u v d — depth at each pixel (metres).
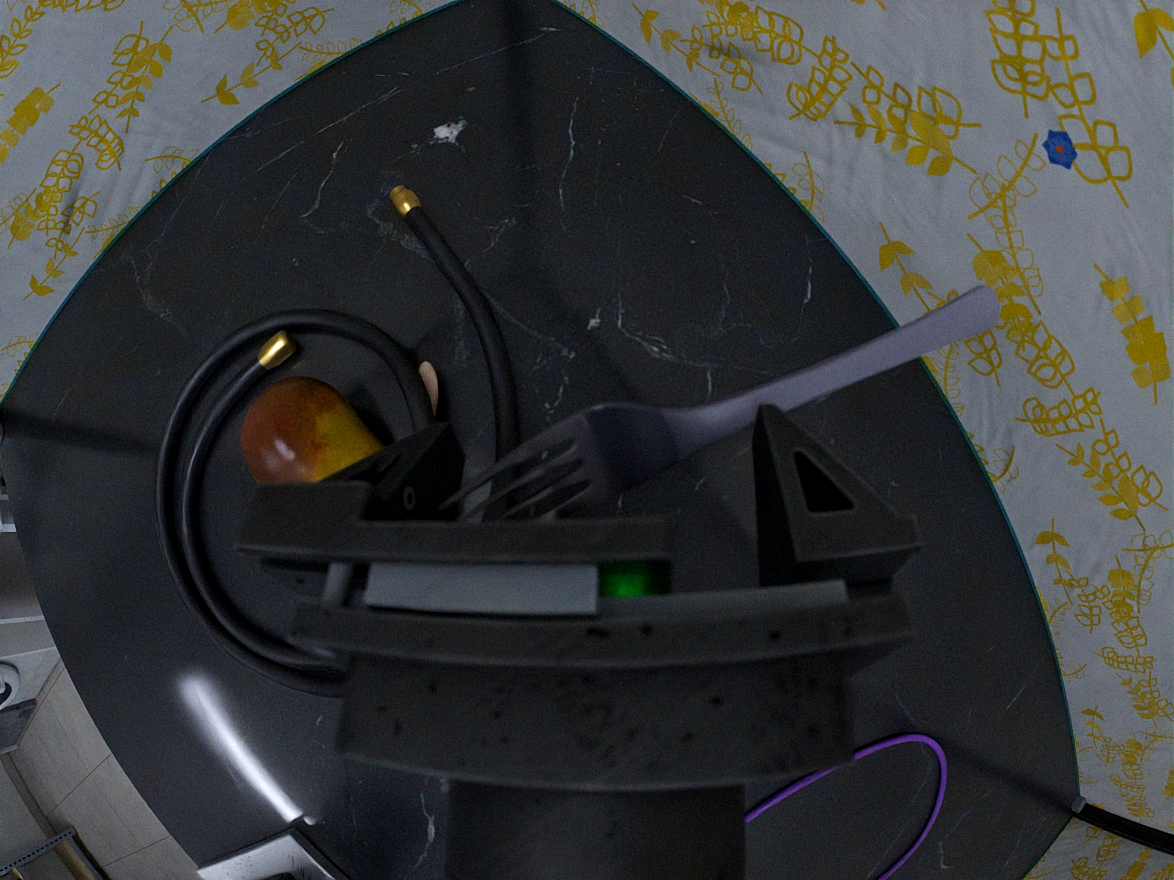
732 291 0.308
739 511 0.288
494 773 0.059
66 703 0.817
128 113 0.205
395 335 0.291
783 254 0.315
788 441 0.115
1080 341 0.169
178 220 0.296
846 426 0.300
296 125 0.313
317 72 0.322
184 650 0.251
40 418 0.263
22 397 0.263
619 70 0.334
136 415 0.272
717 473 0.290
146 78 0.193
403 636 0.070
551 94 0.326
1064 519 0.233
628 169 0.318
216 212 0.298
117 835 0.738
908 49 0.158
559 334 0.297
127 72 0.173
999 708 0.275
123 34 0.141
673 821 0.057
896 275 0.283
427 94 0.321
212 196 0.301
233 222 0.298
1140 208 0.092
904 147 0.209
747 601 0.075
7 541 0.708
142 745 0.232
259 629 0.259
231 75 0.258
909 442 0.301
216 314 0.287
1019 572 0.293
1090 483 0.199
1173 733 0.110
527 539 0.079
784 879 0.249
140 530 0.261
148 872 0.725
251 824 0.232
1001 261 0.197
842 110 0.228
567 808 0.057
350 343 0.289
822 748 0.055
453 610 0.075
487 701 0.067
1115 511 0.182
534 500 0.138
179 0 0.157
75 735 0.799
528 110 0.322
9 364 0.245
